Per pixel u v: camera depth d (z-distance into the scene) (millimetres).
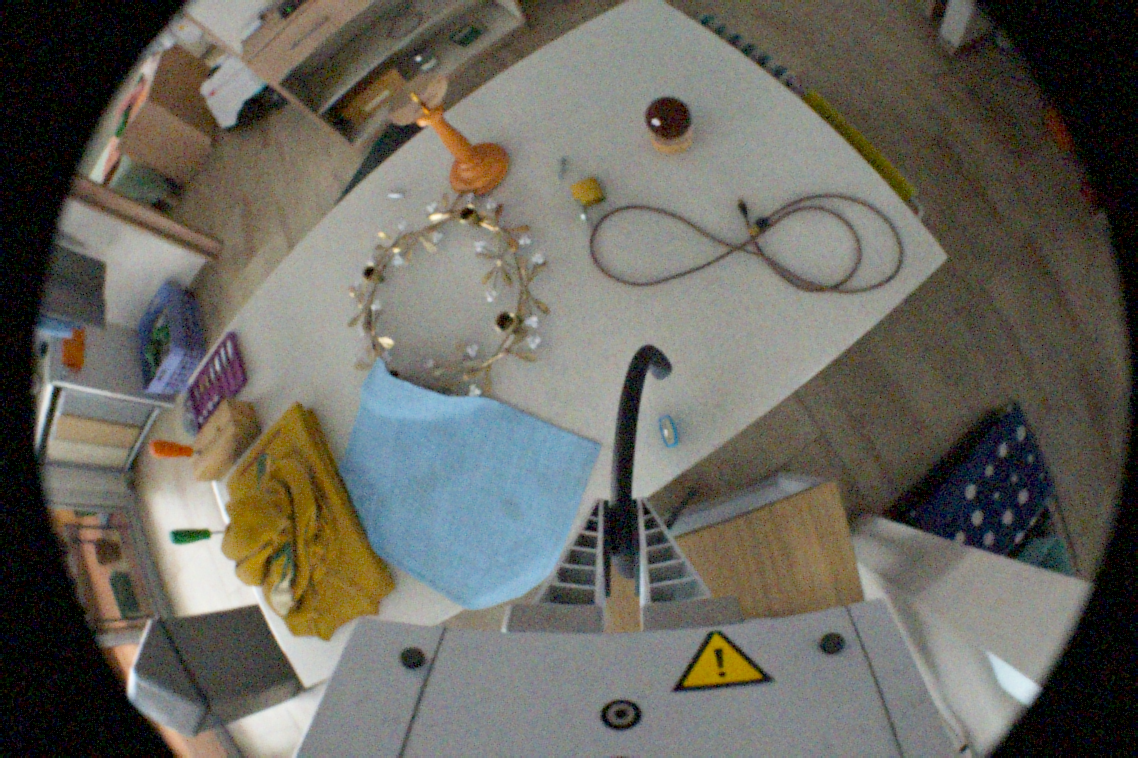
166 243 1692
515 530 654
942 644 493
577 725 83
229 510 576
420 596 675
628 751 76
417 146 803
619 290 668
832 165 617
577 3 1715
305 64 1499
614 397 649
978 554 505
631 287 665
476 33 1681
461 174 733
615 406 647
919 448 1183
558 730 82
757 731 76
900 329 1244
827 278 601
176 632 1097
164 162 2044
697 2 1575
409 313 747
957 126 1244
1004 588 383
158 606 1800
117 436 1805
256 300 858
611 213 684
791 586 654
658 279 657
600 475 639
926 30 1306
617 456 178
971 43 1199
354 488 719
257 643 1406
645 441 631
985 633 346
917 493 1154
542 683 94
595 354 663
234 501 579
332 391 766
